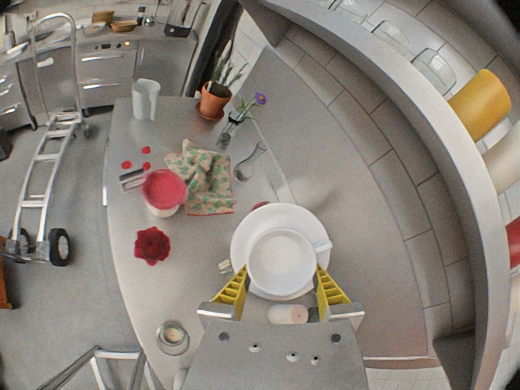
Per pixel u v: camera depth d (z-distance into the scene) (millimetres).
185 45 1074
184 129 574
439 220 240
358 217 409
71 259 751
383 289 354
